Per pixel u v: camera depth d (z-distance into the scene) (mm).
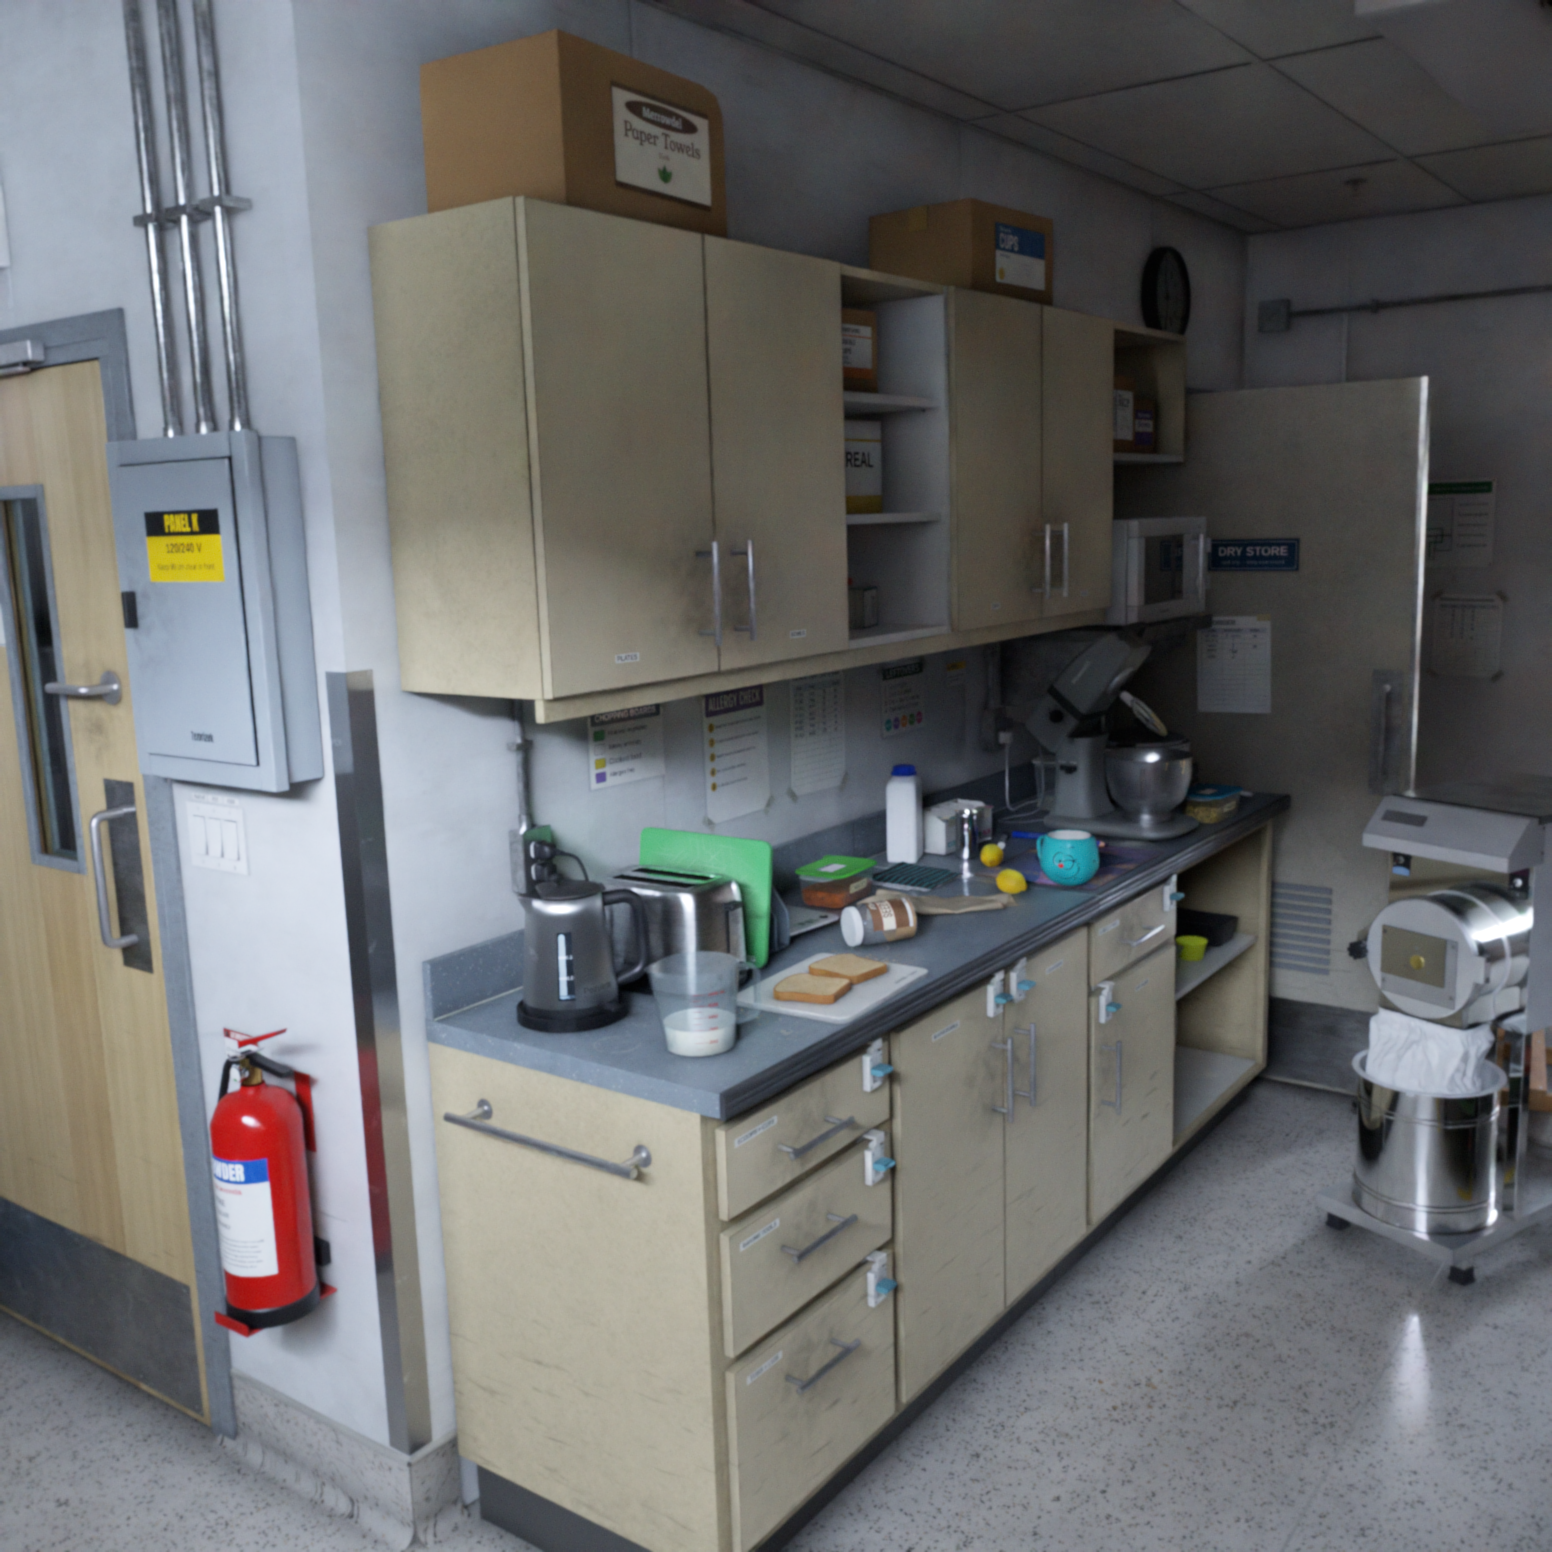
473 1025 2449
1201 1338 3116
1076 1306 3255
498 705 2575
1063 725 3755
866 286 2910
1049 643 3948
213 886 2618
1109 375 3681
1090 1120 3277
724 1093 2127
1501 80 3157
